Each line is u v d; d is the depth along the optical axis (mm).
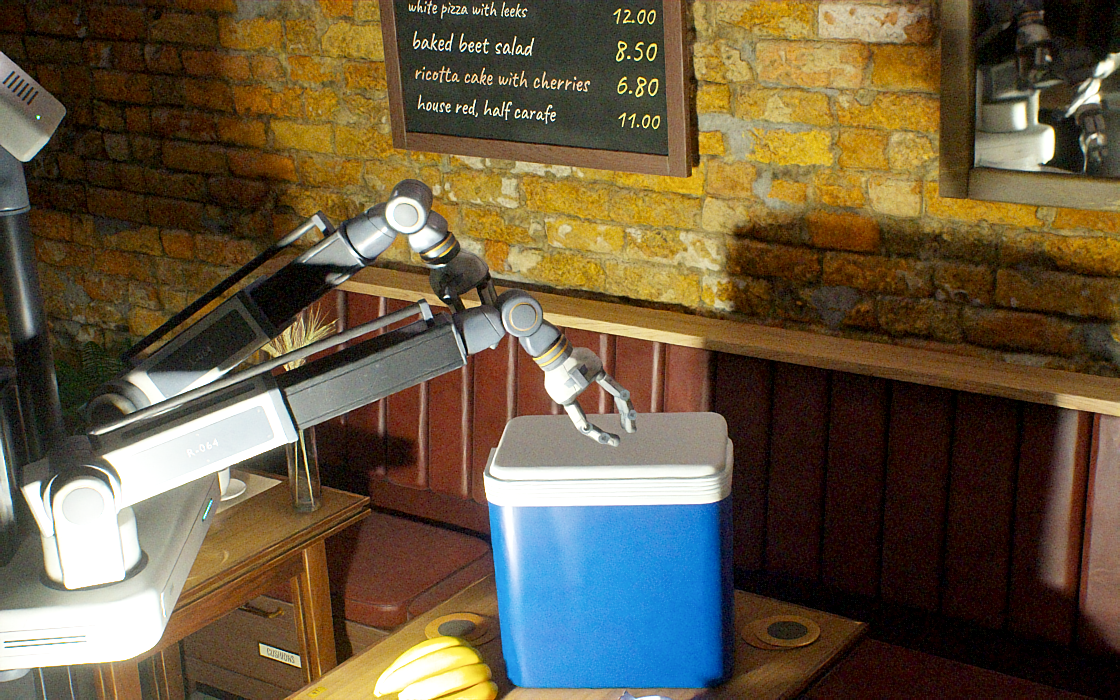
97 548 2439
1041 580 3346
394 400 4249
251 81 4476
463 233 4212
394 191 2591
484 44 3918
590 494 2701
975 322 3469
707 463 2695
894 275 3549
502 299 2598
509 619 2800
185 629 3374
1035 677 3423
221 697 4390
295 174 4476
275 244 2667
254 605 4058
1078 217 3288
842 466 3557
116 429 2482
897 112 3434
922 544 3477
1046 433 3291
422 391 4199
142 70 4691
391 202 2569
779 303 3735
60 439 2640
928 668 3408
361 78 4232
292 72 4376
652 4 3628
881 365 3430
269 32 4368
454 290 2639
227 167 4620
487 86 3948
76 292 5151
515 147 3938
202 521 2786
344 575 3950
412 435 4233
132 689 3275
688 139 3676
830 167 3573
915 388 3428
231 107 4537
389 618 3829
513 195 4065
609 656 2797
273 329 2673
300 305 2659
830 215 3599
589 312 3872
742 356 3648
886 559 3532
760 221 3687
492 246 4151
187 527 2688
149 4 4600
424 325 2571
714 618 2762
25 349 2579
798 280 3686
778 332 3661
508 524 2736
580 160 3842
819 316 3688
